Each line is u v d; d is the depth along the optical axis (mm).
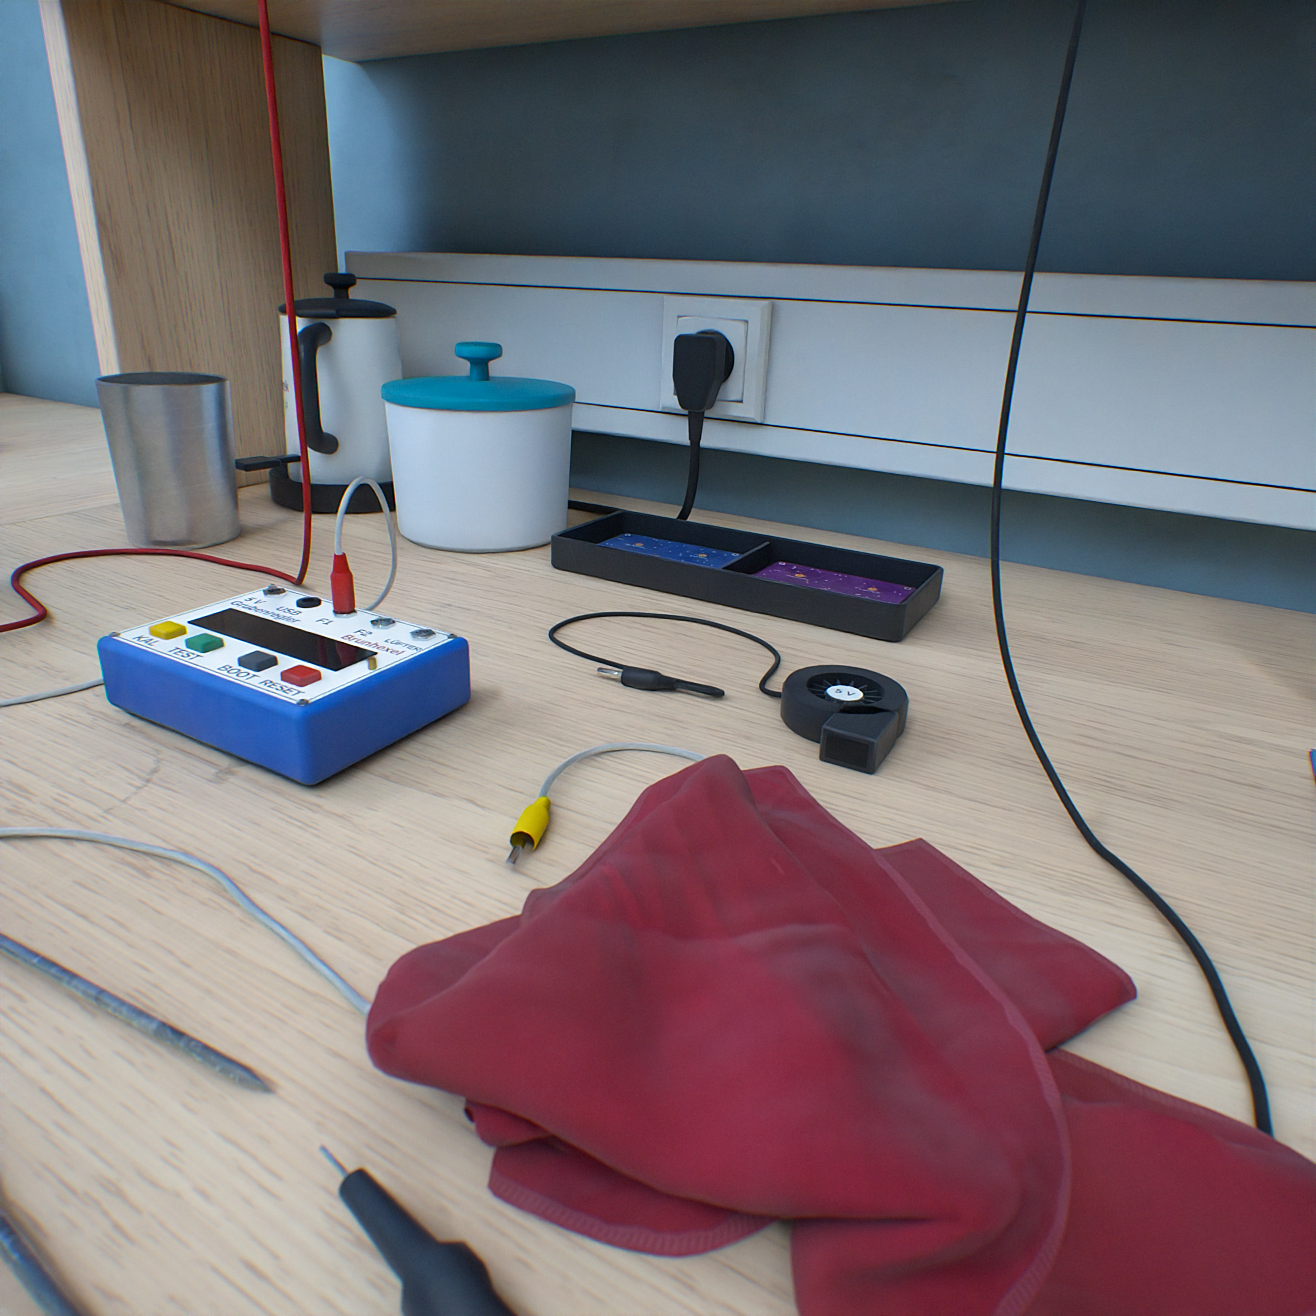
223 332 733
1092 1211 188
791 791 344
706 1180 174
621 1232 184
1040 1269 178
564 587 564
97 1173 192
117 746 361
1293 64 505
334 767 338
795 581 561
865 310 603
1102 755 386
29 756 351
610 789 346
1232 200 535
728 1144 177
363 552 617
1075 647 502
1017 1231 177
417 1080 187
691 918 237
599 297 697
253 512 704
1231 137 527
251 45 702
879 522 698
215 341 728
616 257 742
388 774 350
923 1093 195
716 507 763
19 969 246
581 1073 185
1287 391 503
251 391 766
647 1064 194
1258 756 390
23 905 271
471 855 303
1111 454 556
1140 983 258
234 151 709
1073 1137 199
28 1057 219
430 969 222
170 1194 189
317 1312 168
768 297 632
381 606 521
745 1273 178
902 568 571
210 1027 230
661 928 229
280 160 441
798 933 233
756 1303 173
